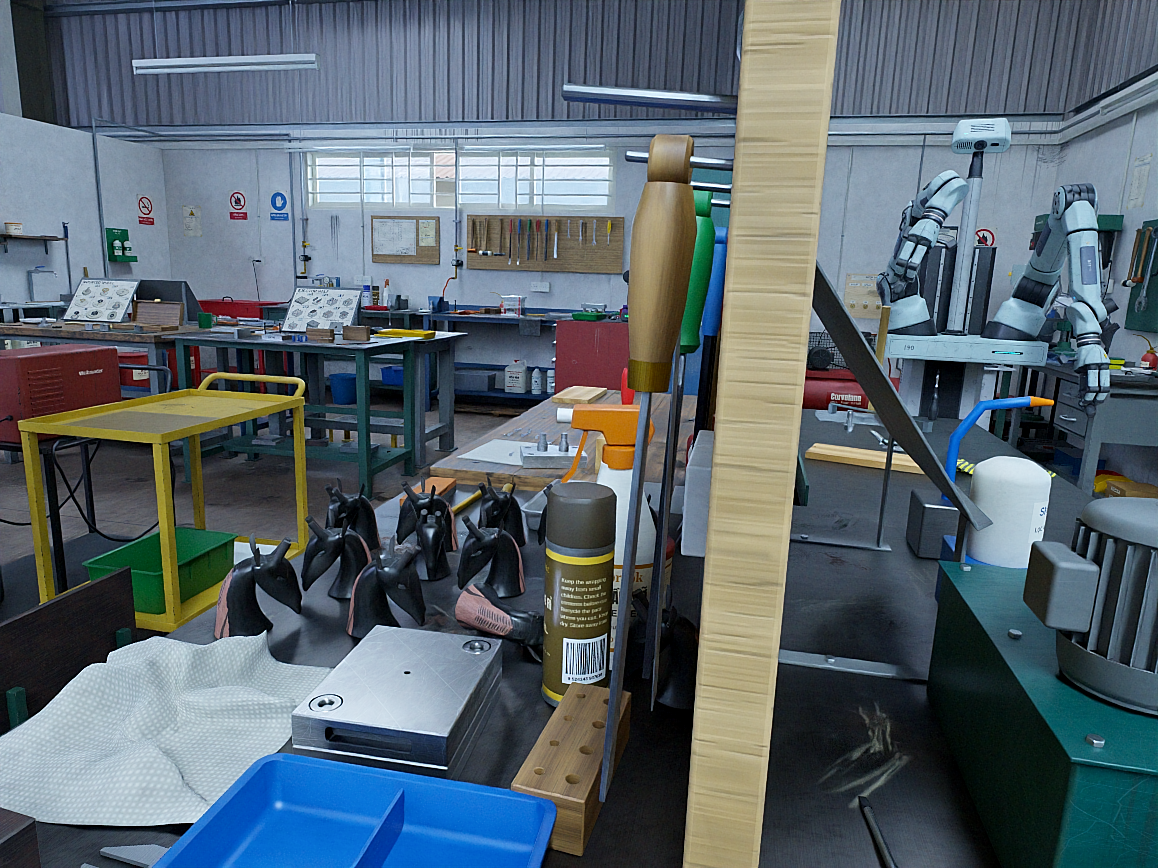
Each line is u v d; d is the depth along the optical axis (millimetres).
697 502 667
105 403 2718
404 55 6882
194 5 7129
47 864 512
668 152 326
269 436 4554
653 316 340
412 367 4425
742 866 162
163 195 7522
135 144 7138
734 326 142
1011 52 5810
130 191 7123
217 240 7511
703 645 155
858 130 6026
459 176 6885
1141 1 4946
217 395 2805
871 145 6009
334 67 7049
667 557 882
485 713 683
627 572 369
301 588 965
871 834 537
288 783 566
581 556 679
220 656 726
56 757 614
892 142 5961
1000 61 5838
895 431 961
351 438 5486
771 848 520
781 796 574
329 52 7032
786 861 509
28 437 2170
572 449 1584
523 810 532
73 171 6515
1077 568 460
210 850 501
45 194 6275
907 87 6014
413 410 4485
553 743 593
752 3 131
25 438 2173
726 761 159
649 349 345
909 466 1669
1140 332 4354
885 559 1079
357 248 7188
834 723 671
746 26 132
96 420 2327
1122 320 4574
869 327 6286
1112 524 454
